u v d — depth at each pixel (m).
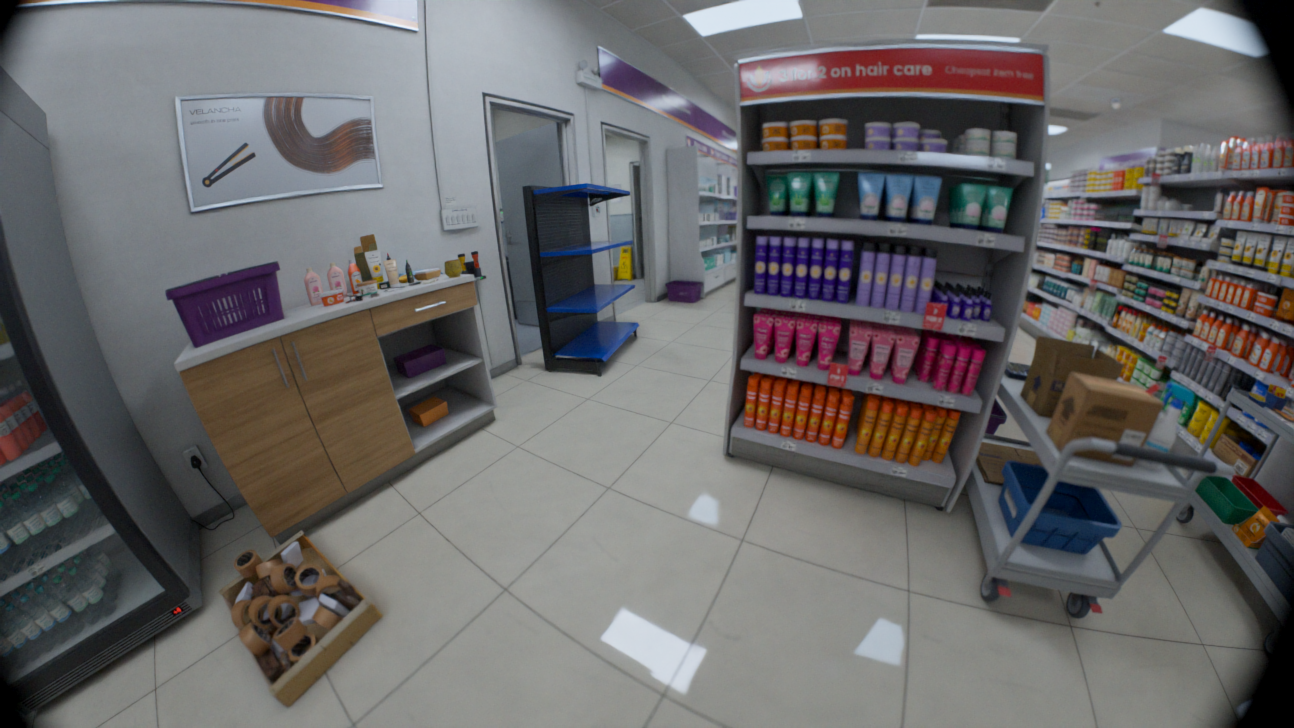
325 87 1.257
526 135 3.024
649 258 4.424
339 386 1.219
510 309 2.669
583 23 2.597
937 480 1.086
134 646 0.462
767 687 0.698
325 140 1.345
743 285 1.386
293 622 0.708
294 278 1.388
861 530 1.128
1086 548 0.591
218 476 1.141
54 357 0.382
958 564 0.895
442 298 1.574
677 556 1.134
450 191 2.046
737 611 0.919
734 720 0.634
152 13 0.493
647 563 1.115
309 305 1.390
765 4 2.531
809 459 1.402
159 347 0.893
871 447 1.235
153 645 0.518
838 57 0.854
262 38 0.922
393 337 1.890
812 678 0.697
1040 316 2.697
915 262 0.981
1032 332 2.848
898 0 2.053
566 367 2.624
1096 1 0.998
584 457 1.692
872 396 1.225
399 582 1.009
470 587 1.020
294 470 1.079
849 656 0.728
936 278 1.148
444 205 2.020
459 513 1.342
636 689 0.730
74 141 0.431
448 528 1.262
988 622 0.683
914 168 1.055
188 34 0.655
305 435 1.113
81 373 0.505
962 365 0.987
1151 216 1.218
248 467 0.926
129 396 0.790
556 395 2.320
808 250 1.181
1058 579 0.585
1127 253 1.440
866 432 1.223
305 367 1.093
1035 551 0.683
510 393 2.376
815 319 1.321
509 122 3.364
